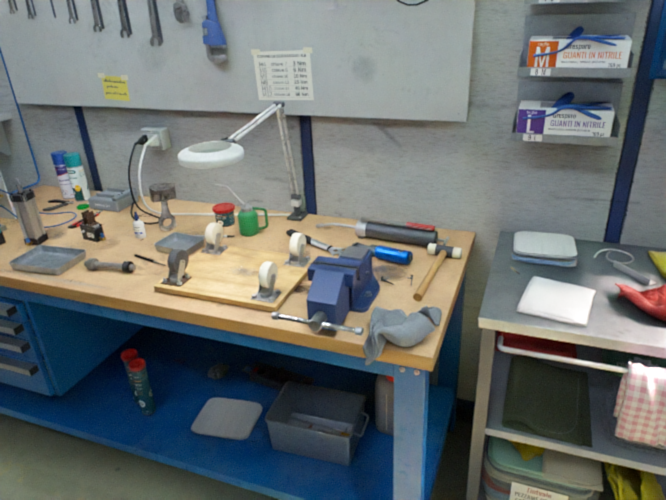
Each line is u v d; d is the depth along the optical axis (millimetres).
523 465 1643
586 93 1545
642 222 1652
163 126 2134
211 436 1968
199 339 2517
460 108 1651
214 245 1763
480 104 1670
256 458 1868
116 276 1677
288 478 1786
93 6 1926
